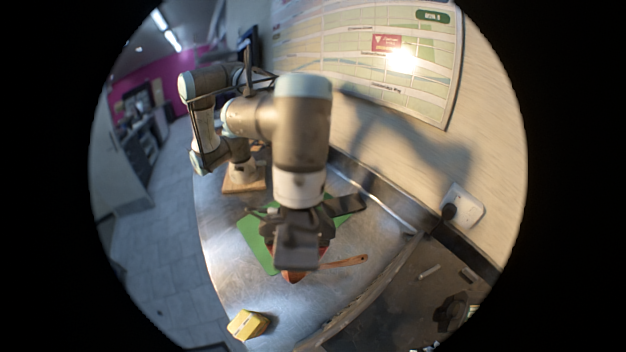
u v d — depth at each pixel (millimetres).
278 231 140
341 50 407
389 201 475
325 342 135
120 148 834
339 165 634
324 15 375
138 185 1142
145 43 1390
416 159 371
